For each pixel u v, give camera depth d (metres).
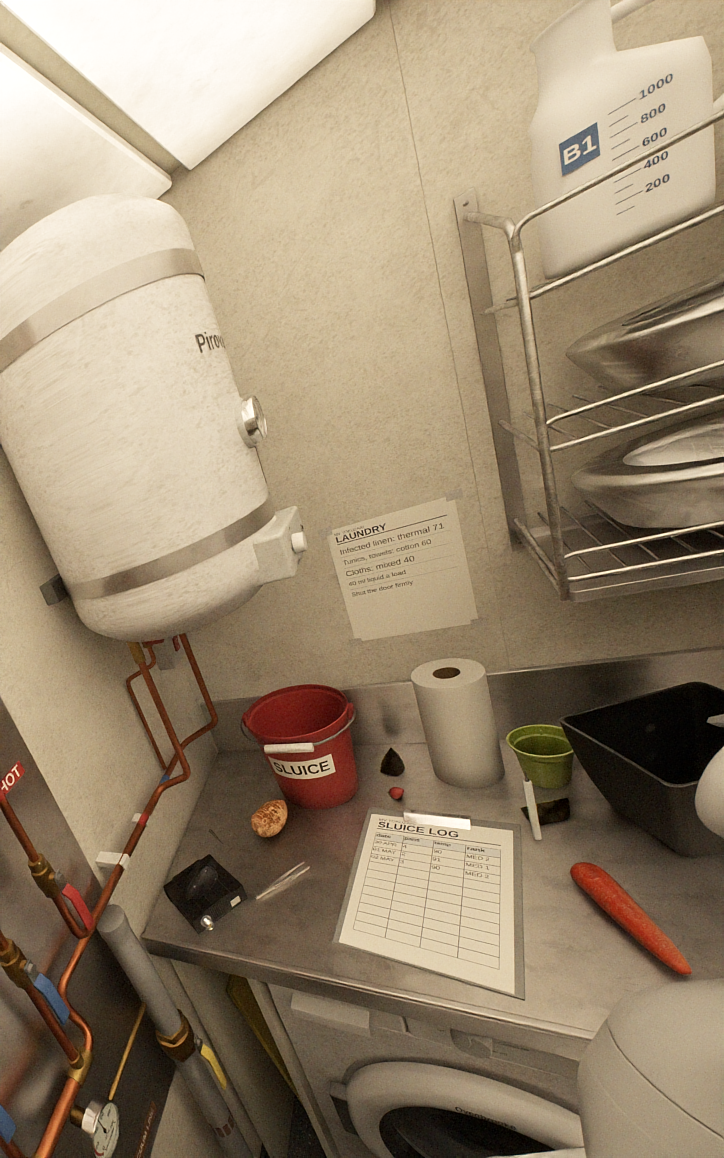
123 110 0.624
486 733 0.893
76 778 0.898
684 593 0.787
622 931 0.651
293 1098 1.343
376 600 1.014
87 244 0.581
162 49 0.557
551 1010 0.611
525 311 0.532
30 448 0.712
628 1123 0.311
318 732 0.952
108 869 0.926
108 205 0.591
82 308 0.600
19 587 0.865
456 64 0.659
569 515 0.769
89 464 0.671
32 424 0.687
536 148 0.539
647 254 0.654
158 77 0.596
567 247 0.546
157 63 0.573
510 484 0.825
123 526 0.692
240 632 1.199
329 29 0.655
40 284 0.599
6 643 0.816
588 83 0.495
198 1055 0.913
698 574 0.567
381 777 1.055
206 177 0.837
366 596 1.020
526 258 0.707
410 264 0.766
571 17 0.485
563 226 0.541
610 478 0.627
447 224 0.728
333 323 0.844
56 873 0.701
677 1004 0.305
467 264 0.733
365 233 0.775
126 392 0.629
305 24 0.624
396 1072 0.815
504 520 0.855
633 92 0.478
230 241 0.861
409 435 0.864
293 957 0.800
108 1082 0.822
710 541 0.628
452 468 0.857
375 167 0.737
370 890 0.840
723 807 0.284
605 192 0.513
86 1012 0.809
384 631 1.034
